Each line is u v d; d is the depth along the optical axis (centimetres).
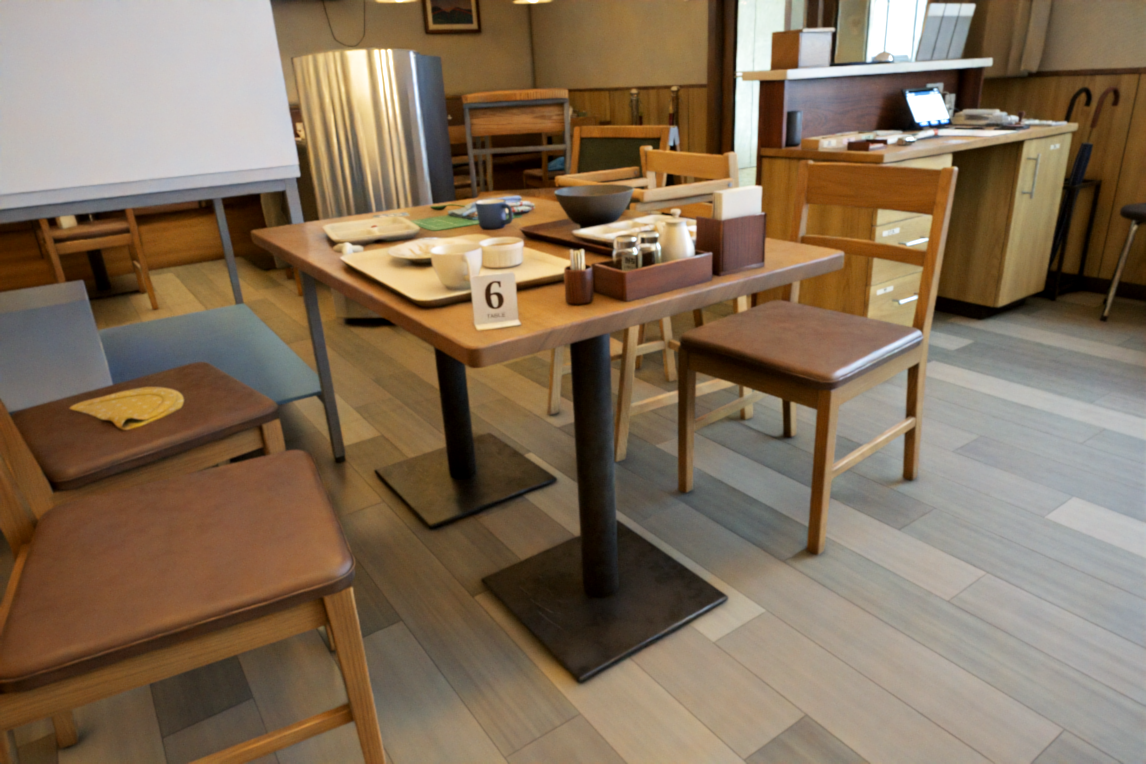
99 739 131.2
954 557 166.6
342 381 287.4
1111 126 322.0
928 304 177.0
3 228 441.8
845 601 154.8
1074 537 171.1
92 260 434.9
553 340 101.4
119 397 159.5
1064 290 348.9
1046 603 151.1
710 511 189.1
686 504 192.9
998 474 198.6
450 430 202.1
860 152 243.5
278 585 97.5
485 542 181.4
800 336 174.4
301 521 110.9
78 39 161.5
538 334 99.7
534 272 127.6
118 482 138.1
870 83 300.2
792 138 269.9
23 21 155.7
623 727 127.7
